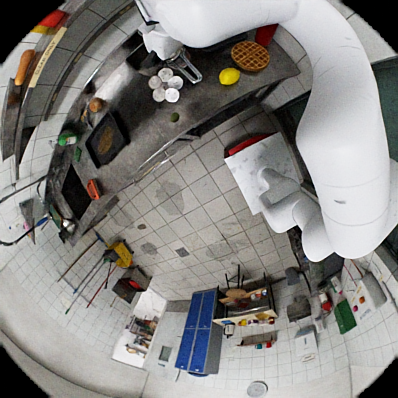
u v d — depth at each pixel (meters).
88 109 0.559
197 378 1.073
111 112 0.568
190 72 0.450
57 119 0.424
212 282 2.418
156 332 2.271
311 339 0.857
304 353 0.742
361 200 0.055
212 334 1.622
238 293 1.755
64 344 0.598
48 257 1.239
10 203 0.362
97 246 2.277
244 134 1.296
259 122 1.211
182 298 2.935
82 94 0.429
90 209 0.913
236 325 1.804
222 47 0.363
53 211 1.079
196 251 2.092
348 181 0.057
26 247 0.894
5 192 0.269
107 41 0.219
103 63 0.336
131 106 0.549
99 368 0.722
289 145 1.250
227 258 2.068
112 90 0.505
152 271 2.572
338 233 0.089
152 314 4.163
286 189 0.423
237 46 0.328
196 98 0.510
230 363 1.201
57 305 0.966
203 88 0.484
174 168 1.574
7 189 0.283
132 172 0.716
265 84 0.428
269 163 0.670
